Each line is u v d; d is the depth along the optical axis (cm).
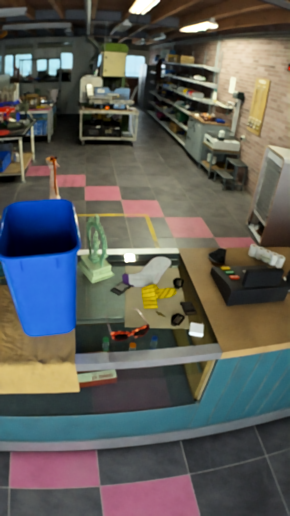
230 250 167.5
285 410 166.2
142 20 525.1
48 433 135.0
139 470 151.5
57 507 127.9
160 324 118.4
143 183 489.1
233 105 487.7
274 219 345.1
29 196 418.0
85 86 604.4
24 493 130.9
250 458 159.8
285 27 342.6
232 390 136.9
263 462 157.3
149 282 137.8
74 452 156.0
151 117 1014.7
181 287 137.7
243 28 452.8
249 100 471.5
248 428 177.0
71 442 141.5
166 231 370.2
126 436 148.2
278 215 342.2
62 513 125.6
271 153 341.5
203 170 576.4
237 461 158.3
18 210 113.1
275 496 138.8
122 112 618.0
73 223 104.0
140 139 730.2
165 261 152.4
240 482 147.1
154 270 145.3
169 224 385.1
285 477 148.4
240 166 483.1
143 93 1145.2
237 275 136.2
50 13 483.5
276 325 122.9
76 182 470.5
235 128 521.0
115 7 465.2
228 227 395.1
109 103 617.8
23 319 100.8
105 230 358.9
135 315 121.1
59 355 101.6
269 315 127.7
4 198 407.9
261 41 408.0
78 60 882.6
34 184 453.9
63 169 515.2
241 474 151.3
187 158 631.6
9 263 85.2
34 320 101.5
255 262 160.3
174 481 147.3
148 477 148.4
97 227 127.8
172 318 120.3
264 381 138.6
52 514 124.2
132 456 158.2
